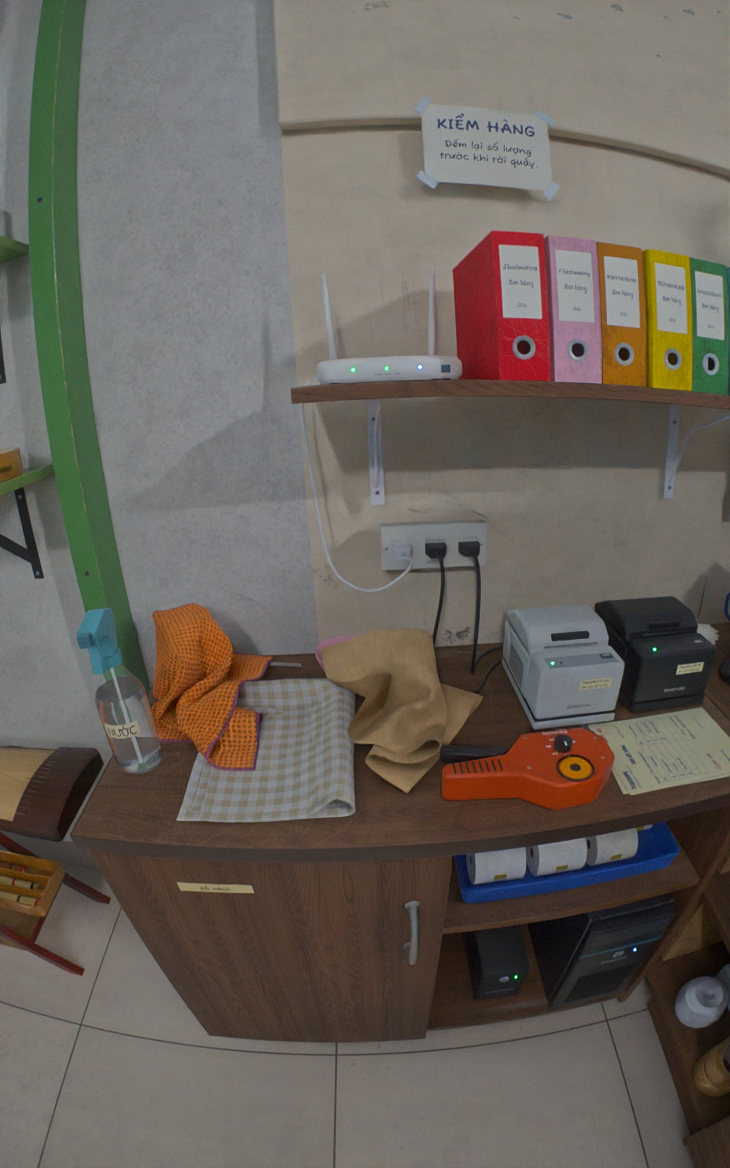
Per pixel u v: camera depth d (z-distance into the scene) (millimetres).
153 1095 706
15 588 957
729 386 535
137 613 975
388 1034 792
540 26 503
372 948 639
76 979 956
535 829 536
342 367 588
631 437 830
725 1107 461
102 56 549
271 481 875
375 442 772
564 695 673
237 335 779
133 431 839
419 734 695
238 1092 734
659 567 926
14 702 1072
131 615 972
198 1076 762
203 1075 766
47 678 1041
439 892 581
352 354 792
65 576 946
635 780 578
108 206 680
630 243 693
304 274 740
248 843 550
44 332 685
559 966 793
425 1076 760
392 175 670
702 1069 534
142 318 763
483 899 687
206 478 873
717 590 944
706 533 896
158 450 853
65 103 550
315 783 615
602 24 484
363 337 780
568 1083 687
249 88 601
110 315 759
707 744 611
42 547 922
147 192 674
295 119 604
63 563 935
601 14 473
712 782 547
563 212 681
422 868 560
